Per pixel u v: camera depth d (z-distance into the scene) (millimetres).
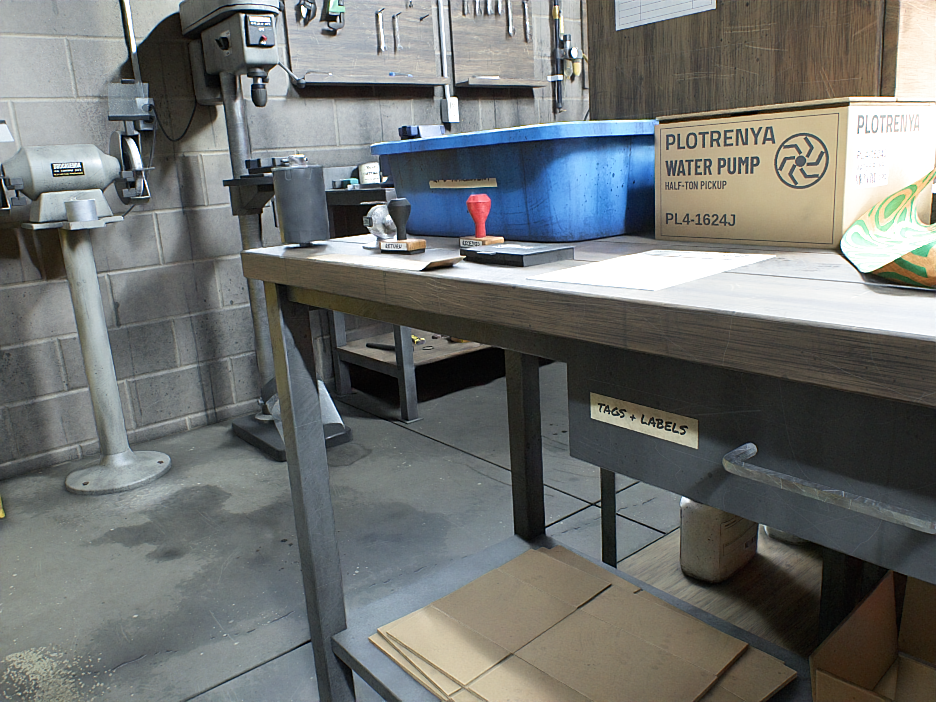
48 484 2518
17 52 2416
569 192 938
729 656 1110
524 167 964
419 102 3428
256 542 2027
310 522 1205
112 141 2427
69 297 2627
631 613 1232
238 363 3065
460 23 3481
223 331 3004
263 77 2473
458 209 1097
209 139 2853
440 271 784
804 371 471
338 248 1090
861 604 781
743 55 1070
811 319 466
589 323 608
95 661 1555
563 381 3305
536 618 1236
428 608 1285
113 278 2710
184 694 1438
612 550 1510
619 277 664
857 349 442
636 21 1198
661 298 564
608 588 1316
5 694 1466
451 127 3564
